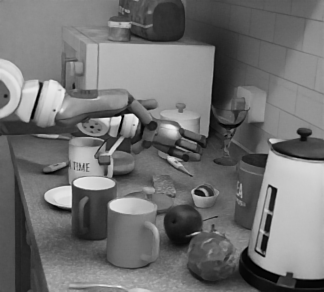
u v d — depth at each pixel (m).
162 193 1.379
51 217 1.246
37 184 1.423
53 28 2.164
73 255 1.092
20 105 0.865
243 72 1.813
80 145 1.456
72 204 1.156
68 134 1.843
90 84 1.706
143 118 0.919
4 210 2.290
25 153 1.641
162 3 1.765
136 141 0.951
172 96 1.779
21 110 0.867
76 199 1.141
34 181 1.440
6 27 2.121
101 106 0.894
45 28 2.157
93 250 1.115
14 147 1.687
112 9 2.202
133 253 1.045
